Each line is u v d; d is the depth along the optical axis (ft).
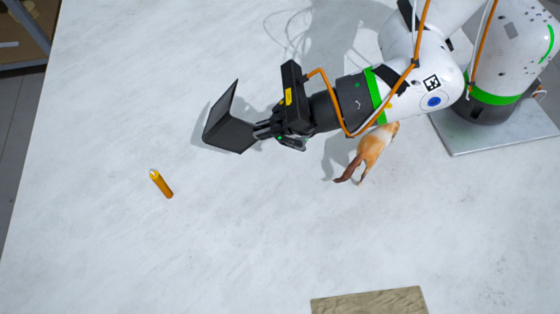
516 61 2.276
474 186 2.541
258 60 3.332
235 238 2.393
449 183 2.561
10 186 5.703
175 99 3.101
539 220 2.389
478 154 2.685
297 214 2.471
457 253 2.287
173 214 2.506
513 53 2.251
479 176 2.583
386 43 2.032
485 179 2.568
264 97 3.077
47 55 6.411
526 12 2.222
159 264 2.317
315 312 2.122
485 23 2.394
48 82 3.266
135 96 3.136
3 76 7.081
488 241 2.323
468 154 2.688
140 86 3.201
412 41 1.740
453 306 2.119
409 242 2.336
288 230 2.410
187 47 3.466
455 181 2.568
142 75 3.276
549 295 2.137
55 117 3.035
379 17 3.609
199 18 3.706
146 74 3.282
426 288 2.178
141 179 2.672
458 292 2.160
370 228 2.398
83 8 3.864
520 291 2.153
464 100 2.753
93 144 2.866
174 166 2.724
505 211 2.431
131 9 3.828
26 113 6.534
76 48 3.511
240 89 3.138
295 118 1.737
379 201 2.503
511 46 2.243
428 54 1.757
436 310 2.110
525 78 2.379
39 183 2.685
